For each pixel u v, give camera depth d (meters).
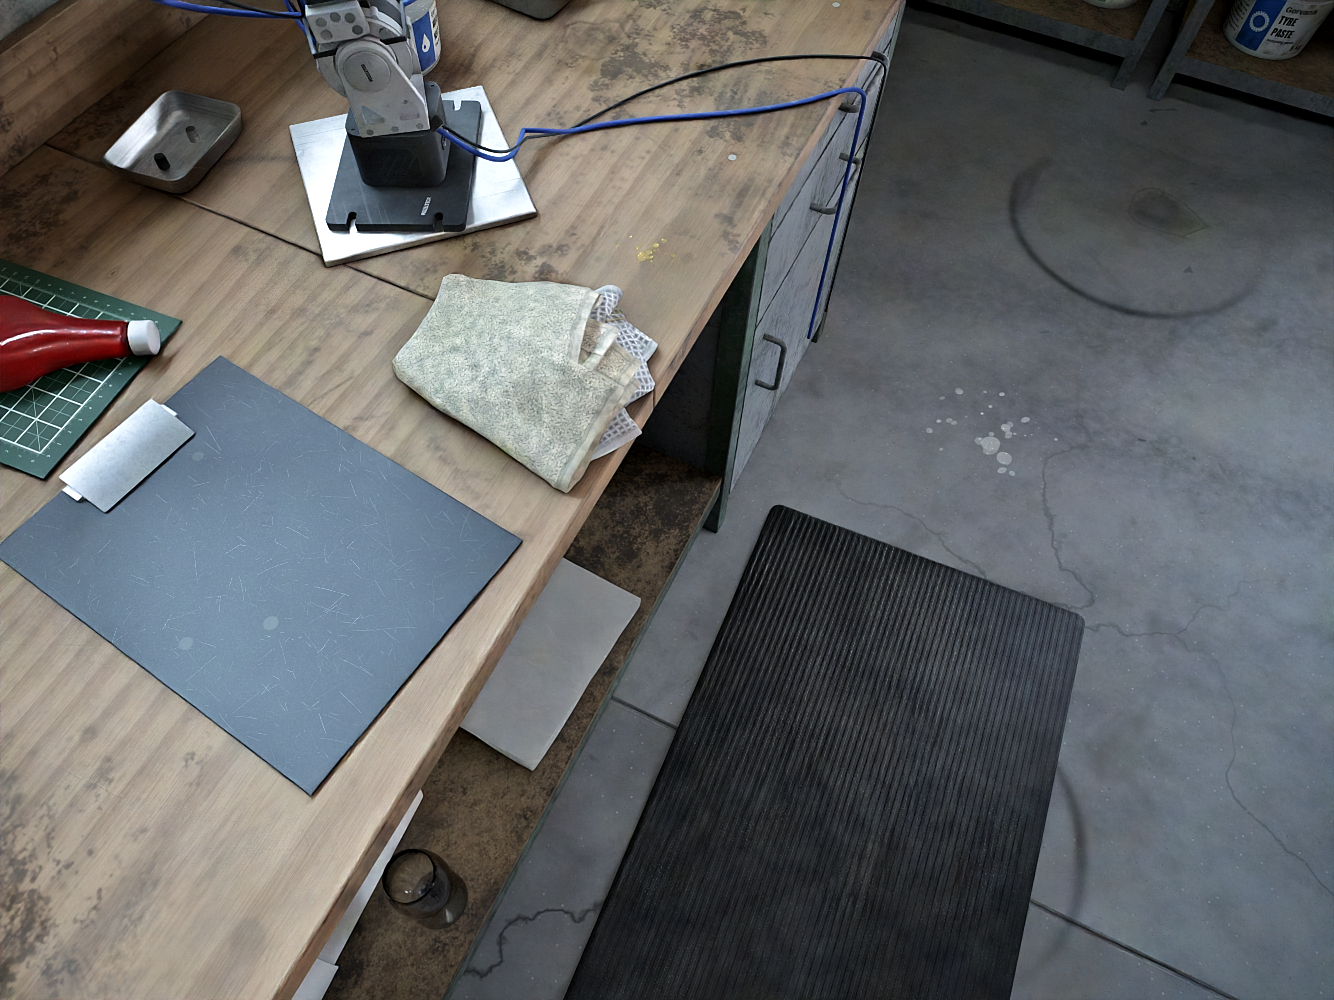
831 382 1.931
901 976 1.360
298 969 0.562
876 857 1.445
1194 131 2.374
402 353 0.759
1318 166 2.314
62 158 0.917
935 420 1.886
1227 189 2.263
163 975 0.553
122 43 0.961
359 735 0.626
